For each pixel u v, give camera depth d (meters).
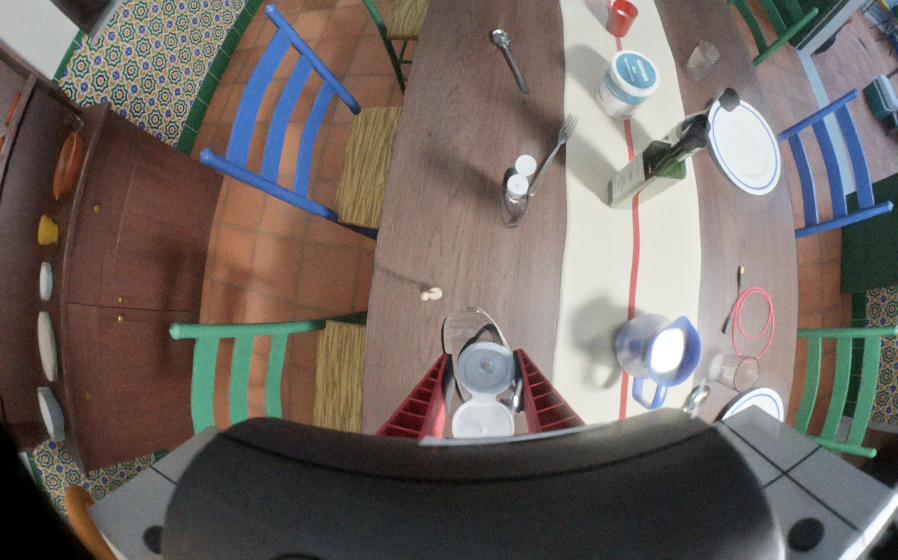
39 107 0.365
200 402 0.353
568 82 0.662
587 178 0.594
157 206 0.925
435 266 0.548
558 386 0.478
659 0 0.767
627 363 0.423
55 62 0.412
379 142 0.954
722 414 0.432
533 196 0.585
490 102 0.648
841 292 1.113
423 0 1.152
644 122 0.633
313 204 0.755
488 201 0.583
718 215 0.567
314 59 0.718
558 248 0.555
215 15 1.434
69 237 0.442
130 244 0.760
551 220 0.571
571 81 0.663
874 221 0.961
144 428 0.575
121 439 0.420
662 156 0.389
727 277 0.526
